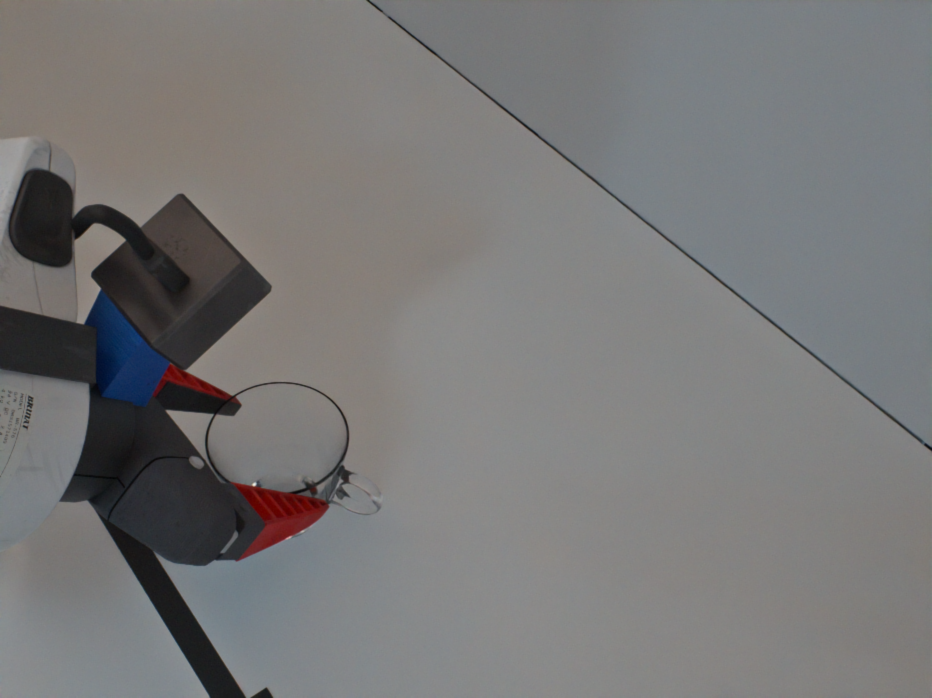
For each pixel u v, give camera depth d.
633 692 0.448
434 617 0.464
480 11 0.721
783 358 0.597
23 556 0.466
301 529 0.423
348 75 0.757
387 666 0.446
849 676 0.462
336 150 0.694
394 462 0.521
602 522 0.507
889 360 0.558
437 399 0.552
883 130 0.501
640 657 0.460
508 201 0.673
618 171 0.673
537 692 0.444
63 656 0.436
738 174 0.590
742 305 0.625
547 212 0.669
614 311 0.611
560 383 0.568
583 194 0.686
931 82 0.471
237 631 0.451
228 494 0.371
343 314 0.589
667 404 0.564
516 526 0.501
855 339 0.571
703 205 0.623
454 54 0.768
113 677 0.431
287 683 0.436
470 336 0.586
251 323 0.578
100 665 0.434
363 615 0.461
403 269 0.619
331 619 0.459
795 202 0.564
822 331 0.588
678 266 0.644
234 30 0.785
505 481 0.519
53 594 0.455
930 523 0.525
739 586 0.489
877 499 0.533
